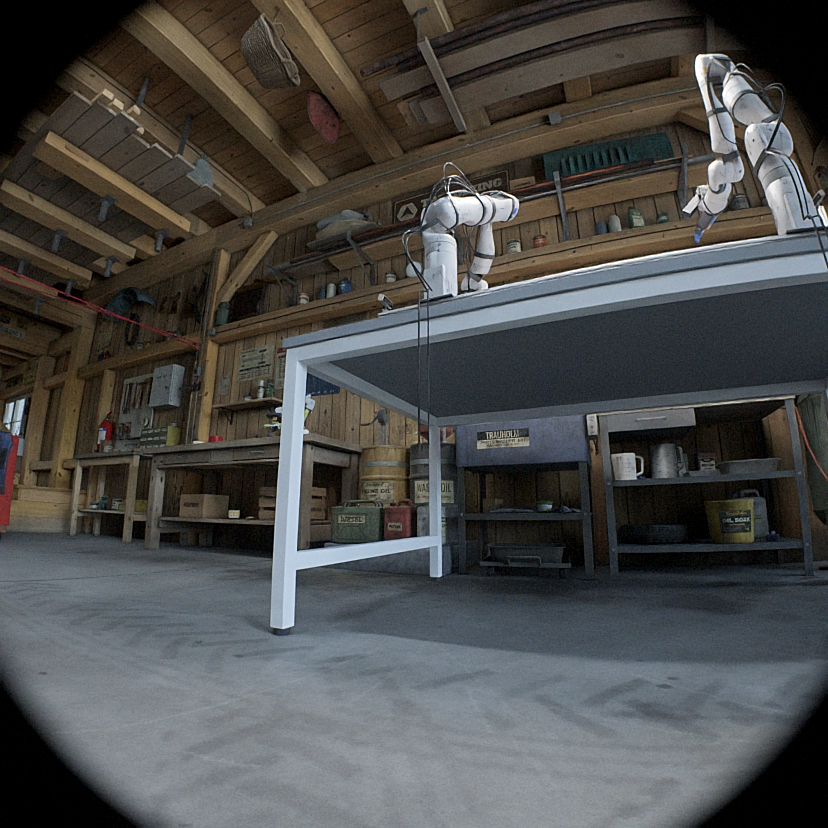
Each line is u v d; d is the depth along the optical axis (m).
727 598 1.481
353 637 1.160
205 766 0.501
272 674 0.861
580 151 3.197
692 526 2.485
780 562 2.239
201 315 4.691
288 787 0.474
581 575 2.280
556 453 2.297
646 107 2.904
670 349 1.341
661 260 0.906
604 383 1.712
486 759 0.548
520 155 3.446
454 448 2.835
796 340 1.227
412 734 0.624
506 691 0.787
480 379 1.664
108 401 5.253
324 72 2.954
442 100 2.861
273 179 4.357
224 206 4.397
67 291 3.772
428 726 0.651
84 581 1.761
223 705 0.696
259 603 1.567
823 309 1.014
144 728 0.580
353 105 3.256
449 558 2.426
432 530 2.217
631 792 0.443
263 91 3.319
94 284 5.902
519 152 3.415
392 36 2.896
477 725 0.652
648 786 0.450
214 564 2.672
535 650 1.034
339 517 2.691
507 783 0.489
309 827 0.400
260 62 2.237
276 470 3.895
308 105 3.101
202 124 3.600
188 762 0.505
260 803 0.435
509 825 0.406
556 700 0.735
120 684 0.733
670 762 0.497
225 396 4.374
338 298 3.818
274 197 4.630
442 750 0.575
